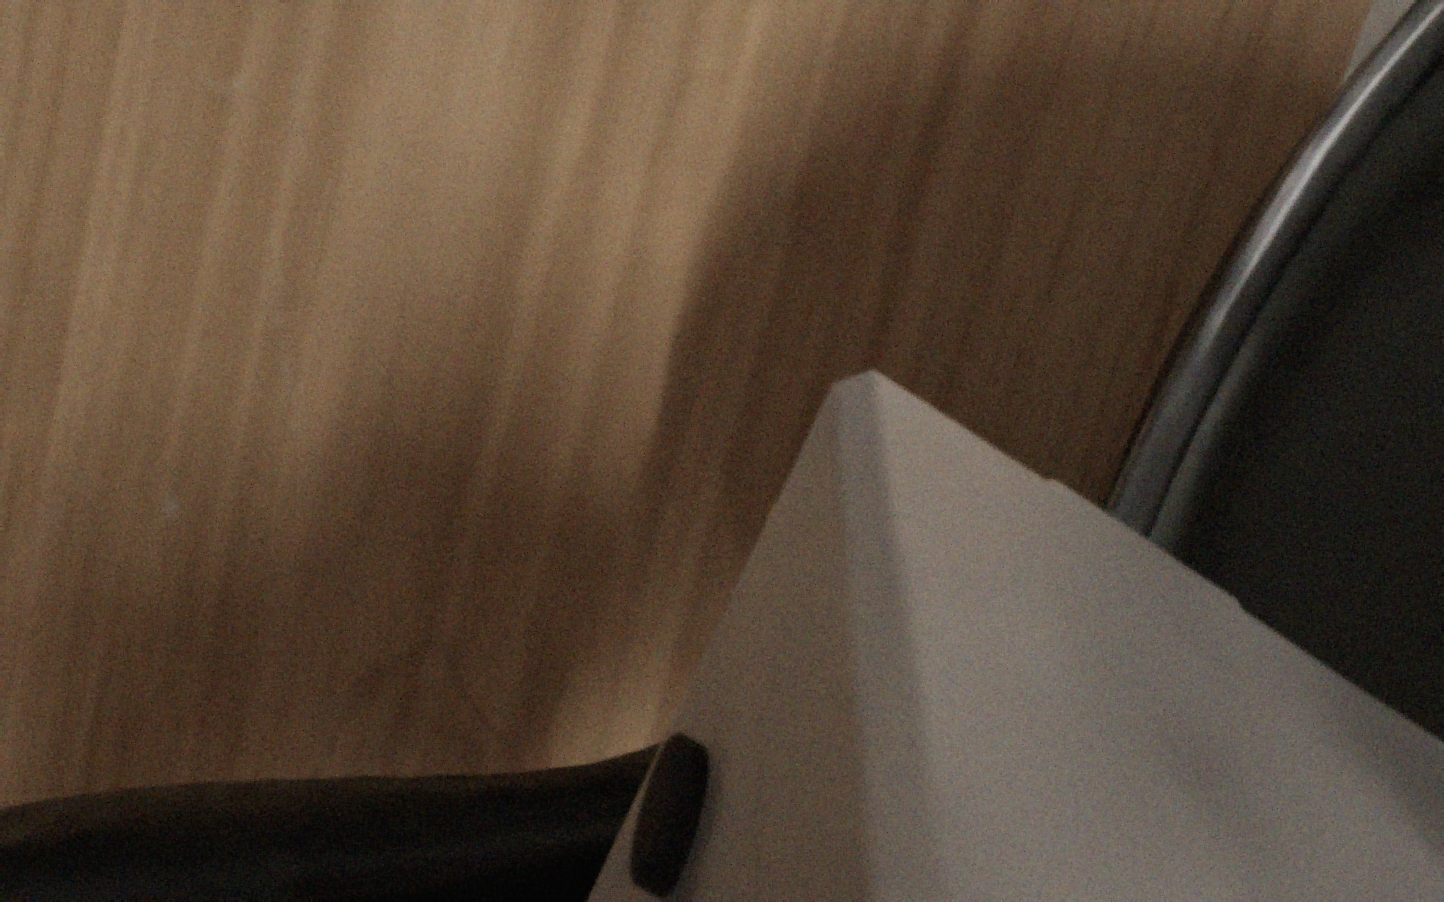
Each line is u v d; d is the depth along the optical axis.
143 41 0.226
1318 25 0.179
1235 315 0.079
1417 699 0.135
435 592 0.225
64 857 0.083
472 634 0.224
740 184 0.203
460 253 0.216
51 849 0.084
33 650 0.249
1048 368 0.195
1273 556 0.128
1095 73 0.188
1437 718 0.136
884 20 0.194
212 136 0.225
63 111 0.232
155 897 0.081
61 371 0.239
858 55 0.196
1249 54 0.182
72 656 0.247
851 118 0.197
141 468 0.237
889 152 0.197
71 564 0.244
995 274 0.195
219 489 0.234
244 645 0.236
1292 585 0.129
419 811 0.088
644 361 0.210
